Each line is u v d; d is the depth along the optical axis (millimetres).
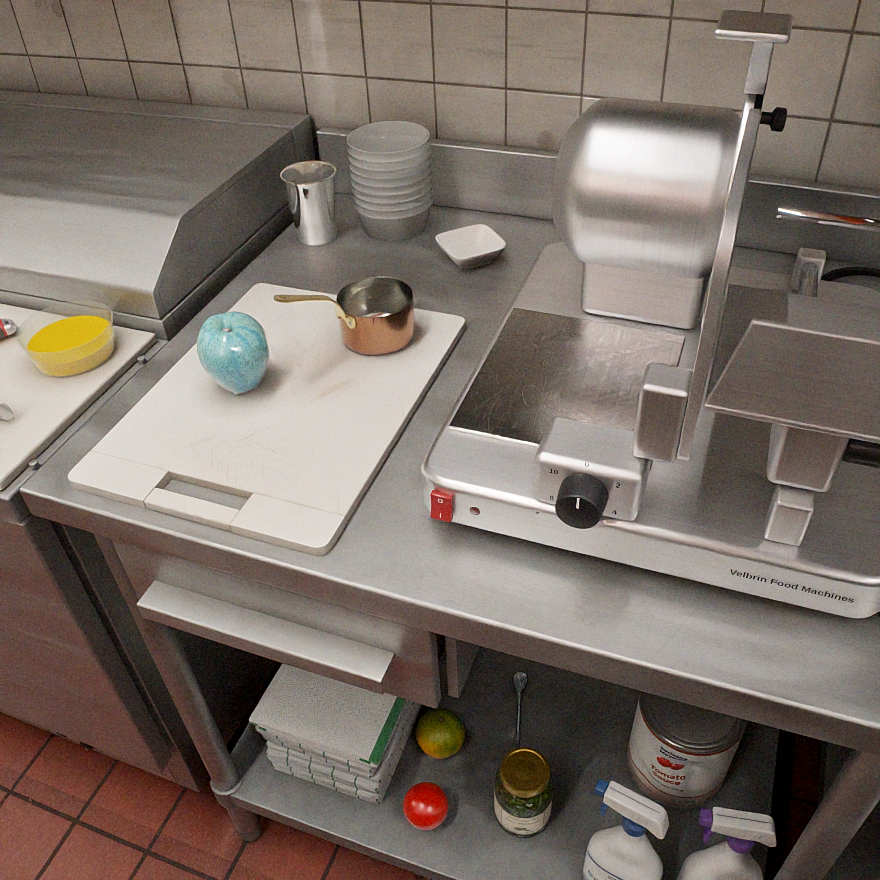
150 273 1037
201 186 1115
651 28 1047
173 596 874
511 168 1211
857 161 1060
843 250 1115
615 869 1106
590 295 905
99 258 1063
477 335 1028
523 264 1152
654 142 774
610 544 712
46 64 1411
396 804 1302
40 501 855
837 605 664
